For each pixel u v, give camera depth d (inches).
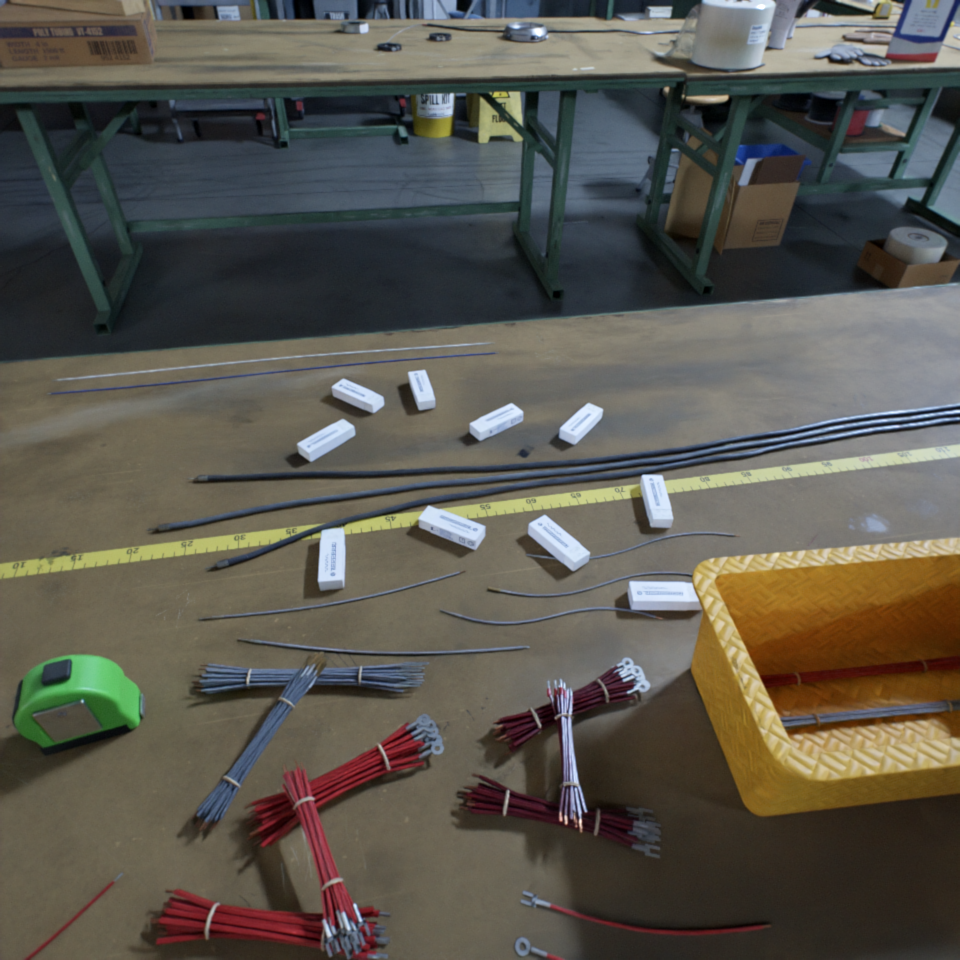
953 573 21.39
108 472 29.22
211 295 111.77
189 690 21.77
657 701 21.84
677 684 22.31
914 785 18.58
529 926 17.20
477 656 22.91
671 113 119.36
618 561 26.15
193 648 22.91
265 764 20.07
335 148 168.00
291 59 86.53
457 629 23.69
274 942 16.85
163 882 17.76
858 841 18.89
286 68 83.00
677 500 28.72
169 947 16.74
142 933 16.94
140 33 80.51
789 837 18.91
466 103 200.71
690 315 40.44
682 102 125.34
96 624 23.54
